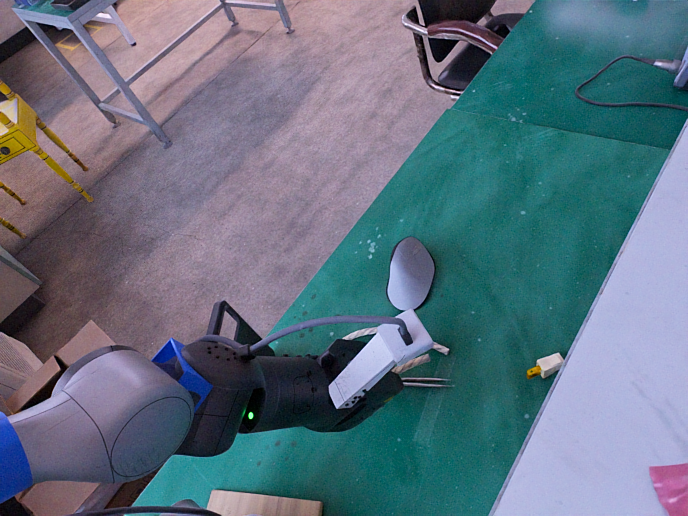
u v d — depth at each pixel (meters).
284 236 1.972
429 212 0.767
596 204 0.687
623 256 0.280
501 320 0.622
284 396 0.390
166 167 2.532
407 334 0.368
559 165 0.749
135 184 2.518
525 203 0.724
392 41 2.643
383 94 2.371
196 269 2.003
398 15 2.793
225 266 1.965
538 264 0.656
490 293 0.650
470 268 0.682
